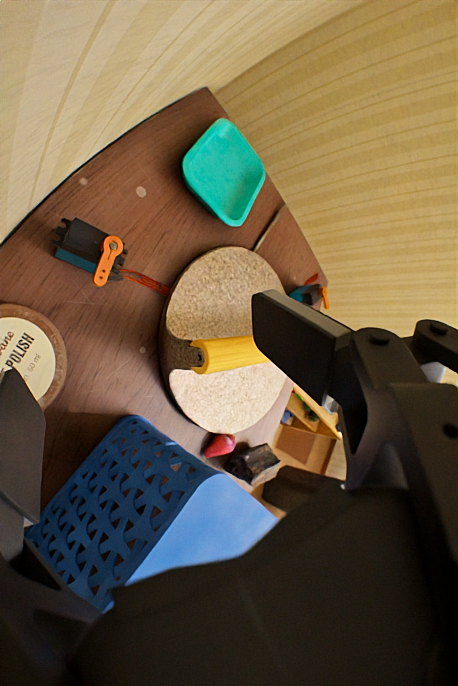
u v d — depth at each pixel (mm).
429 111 296
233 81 395
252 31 136
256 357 233
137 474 162
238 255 300
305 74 338
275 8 105
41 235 164
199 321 264
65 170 153
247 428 344
